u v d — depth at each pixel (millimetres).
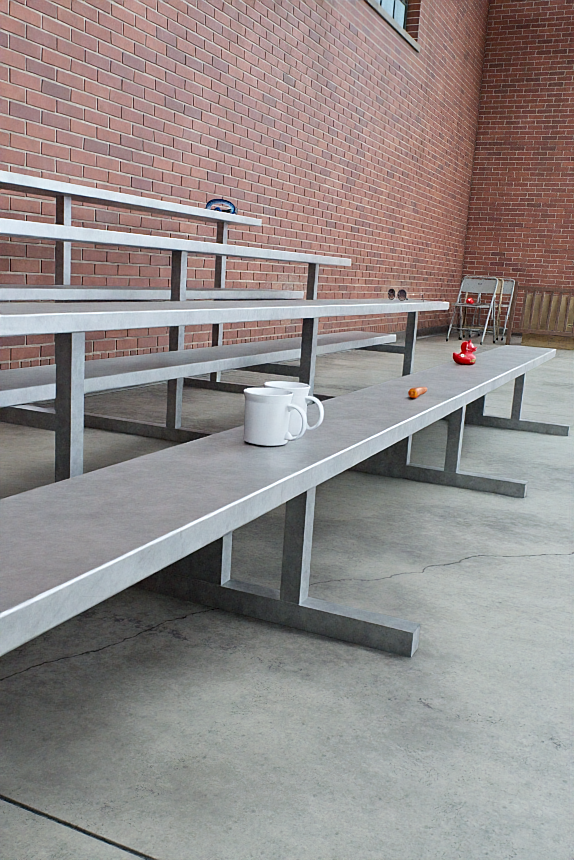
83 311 1676
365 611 1630
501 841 1056
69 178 3992
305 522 1613
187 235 5026
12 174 2980
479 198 11487
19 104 3626
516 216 11315
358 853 1018
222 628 1629
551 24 10771
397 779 1173
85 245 4161
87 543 894
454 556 2143
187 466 1265
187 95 4809
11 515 974
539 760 1242
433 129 9471
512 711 1380
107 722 1272
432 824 1081
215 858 994
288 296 4580
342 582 1912
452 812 1108
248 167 5601
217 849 1009
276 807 1095
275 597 1672
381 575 1973
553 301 9765
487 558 2143
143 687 1383
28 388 1939
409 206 9056
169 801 1094
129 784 1124
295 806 1100
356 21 6964
